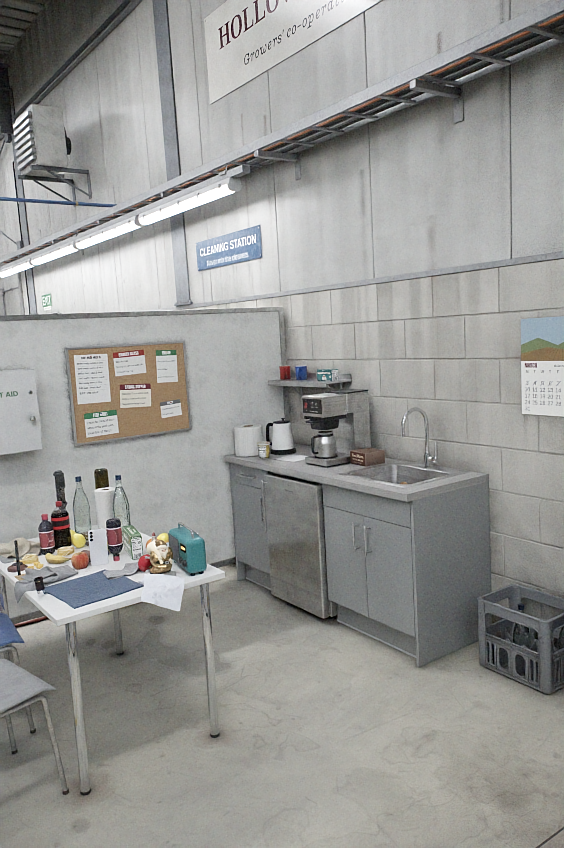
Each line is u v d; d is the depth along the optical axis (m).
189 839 2.489
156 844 2.476
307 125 4.177
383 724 3.120
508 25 3.035
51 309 9.426
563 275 3.330
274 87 4.939
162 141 6.353
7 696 2.680
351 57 4.293
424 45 3.835
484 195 3.633
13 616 4.186
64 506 3.676
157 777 2.845
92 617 4.527
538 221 3.402
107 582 2.949
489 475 3.823
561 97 3.238
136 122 6.721
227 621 4.329
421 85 3.505
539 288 3.440
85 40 7.431
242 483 4.819
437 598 3.656
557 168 3.292
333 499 4.018
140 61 6.501
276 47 4.856
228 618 4.374
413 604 3.588
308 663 3.724
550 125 3.297
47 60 8.382
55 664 3.898
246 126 5.269
